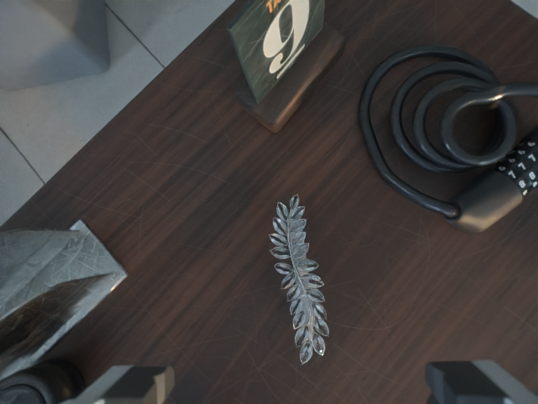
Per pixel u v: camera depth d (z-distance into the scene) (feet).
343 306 0.772
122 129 0.876
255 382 0.770
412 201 0.729
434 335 0.746
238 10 0.885
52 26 2.825
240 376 0.775
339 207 0.799
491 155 0.690
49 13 2.756
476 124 0.791
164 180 0.849
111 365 0.806
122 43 3.664
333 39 0.774
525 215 0.757
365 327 0.762
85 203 0.861
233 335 0.787
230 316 0.793
